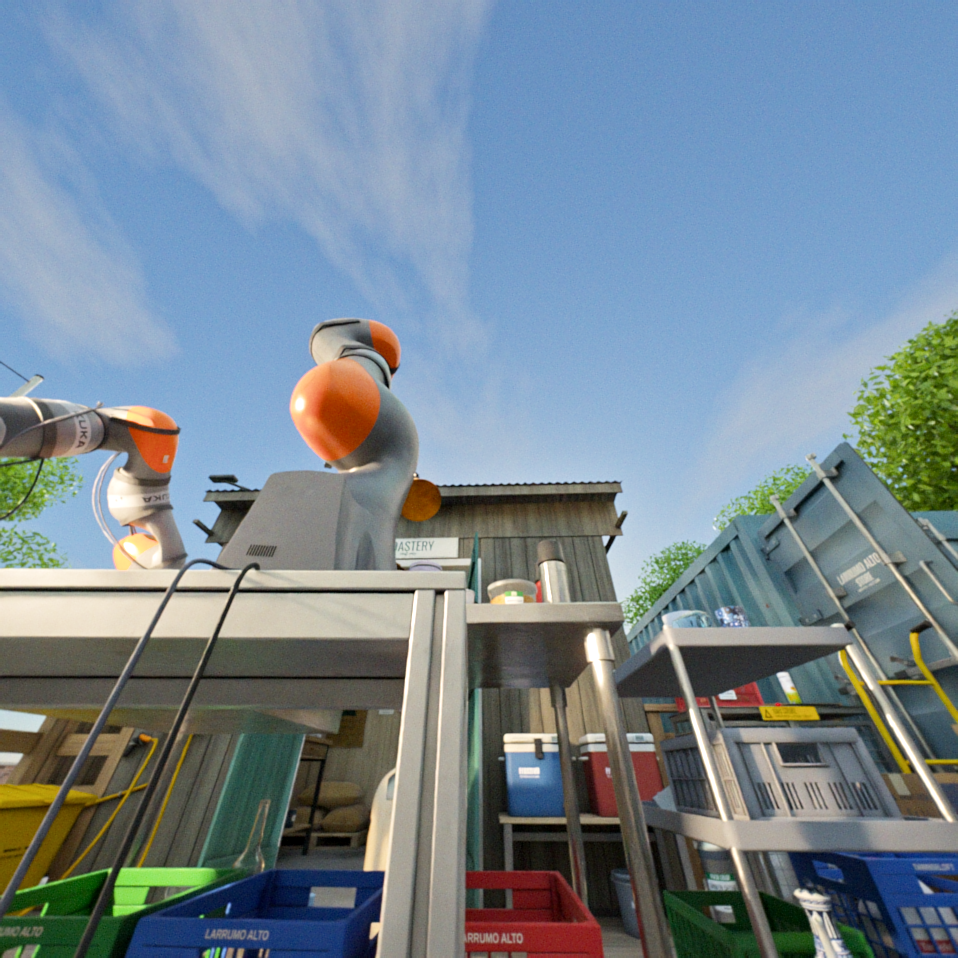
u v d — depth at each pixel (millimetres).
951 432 4988
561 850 2170
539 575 1053
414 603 295
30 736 2475
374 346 948
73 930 589
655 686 1295
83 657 474
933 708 1999
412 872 202
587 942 562
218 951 819
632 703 2615
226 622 285
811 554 2748
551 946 560
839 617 2554
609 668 704
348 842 4139
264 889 882
